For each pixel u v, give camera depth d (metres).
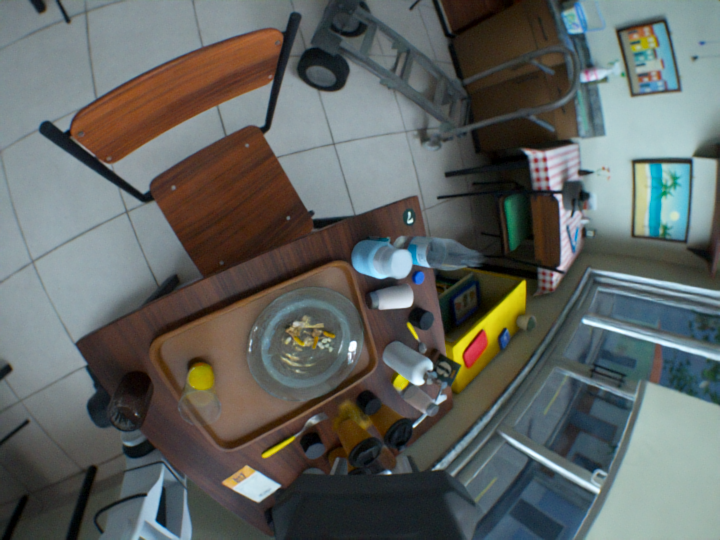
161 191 0.547
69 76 0.521
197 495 0.737
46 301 0.629
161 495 0.359
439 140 1.449
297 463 0.554
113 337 0.320
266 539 0.570
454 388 0.978
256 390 0.473
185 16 0.720
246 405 0.465
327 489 0.115
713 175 0.694
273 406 0.497
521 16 0.988
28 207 0.540
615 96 1.040
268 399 0.489
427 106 1.193
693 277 0.888
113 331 0.319
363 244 0.523
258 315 0.457
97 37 0.535
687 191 0.867
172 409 0.386
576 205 1.143
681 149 0.821
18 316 0.546
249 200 0.680
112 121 0.257
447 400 0.849
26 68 0.381
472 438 0.792
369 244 0.505
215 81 0.354
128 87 0.229
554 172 1.105
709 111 0.579
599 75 0.933
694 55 0.503
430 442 0.819
